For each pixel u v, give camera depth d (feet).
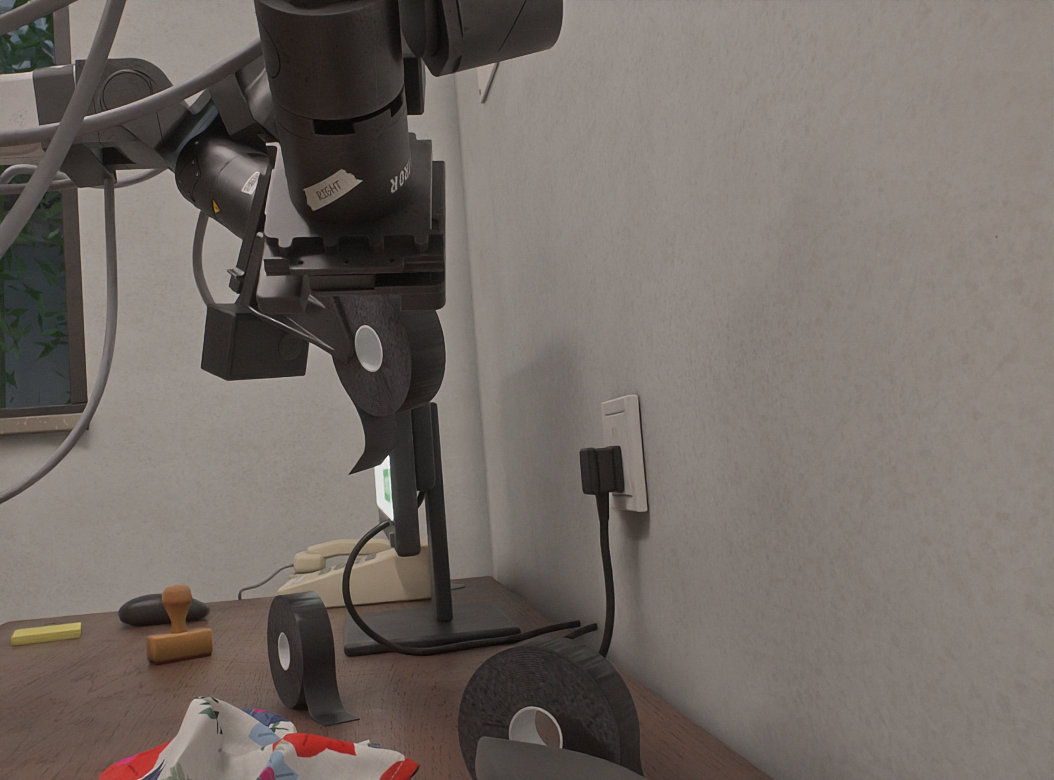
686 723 2.175
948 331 1.246
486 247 4.984
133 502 5.330
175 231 5.479
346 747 1.858
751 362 1.852
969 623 1.243
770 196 1.725
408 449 2.876
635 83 2.430
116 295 2.444
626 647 2.858
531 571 4.322
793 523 1.721
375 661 3.172
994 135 1.136
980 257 1.175
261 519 5.413
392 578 4.553
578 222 3.085
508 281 4.412
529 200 3.824
